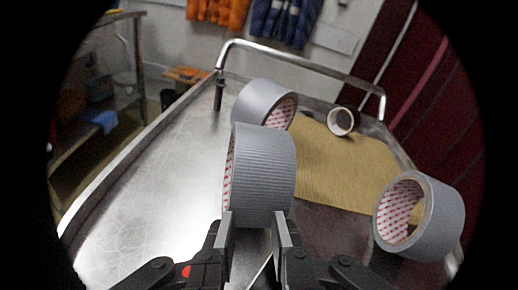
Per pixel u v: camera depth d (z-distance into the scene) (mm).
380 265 227
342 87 1722
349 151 416
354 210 285
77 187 1010
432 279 225
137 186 220
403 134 1156
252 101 264
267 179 158
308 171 325
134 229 183
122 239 172
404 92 1292
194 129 332
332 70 568
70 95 977
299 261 77
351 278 68
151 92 1920
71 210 155
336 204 284
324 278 74
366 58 1537
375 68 1579
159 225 194
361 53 1517
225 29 1505
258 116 260
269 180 158
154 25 1501
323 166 348
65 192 956
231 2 1251
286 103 325
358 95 1752
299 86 1762
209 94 446
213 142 319
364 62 1560
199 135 323
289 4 1257
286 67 1665
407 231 284
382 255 239
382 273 219
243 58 1647
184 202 223
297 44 1398
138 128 1544
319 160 359
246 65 1684
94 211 182
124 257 161
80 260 143
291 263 76
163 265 70
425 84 1093
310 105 567
